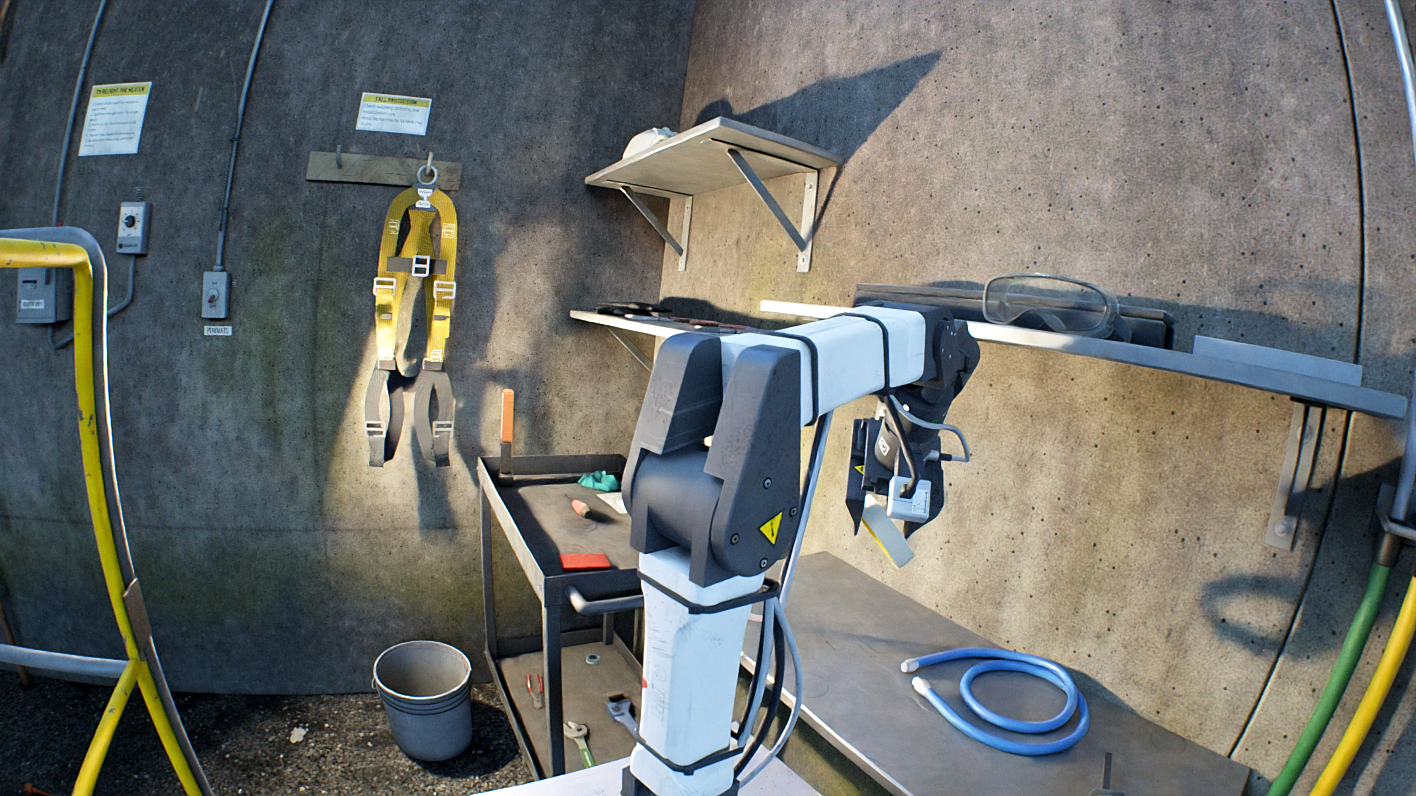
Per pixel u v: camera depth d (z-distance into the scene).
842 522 1.155
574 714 1.513
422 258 1.435
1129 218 0.654
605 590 1.035
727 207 1.545
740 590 0.330
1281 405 0.475
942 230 0.948
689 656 0.326
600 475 1.687
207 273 1.100
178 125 0.989
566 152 1.640
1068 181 0.733
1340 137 0.368
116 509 0.402
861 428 0.634
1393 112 0.292
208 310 1.119
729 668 0.353
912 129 0.993
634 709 1.584
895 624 0.887
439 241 1.496
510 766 1.408
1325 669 0.374
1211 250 0.553
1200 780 0.434
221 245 1.126
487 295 1.601
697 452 0.337
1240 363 0.373
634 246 1.817
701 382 0.347
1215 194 0.538
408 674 1.517
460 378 1.600
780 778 0.552
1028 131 0.784
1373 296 0.360
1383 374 0.353
